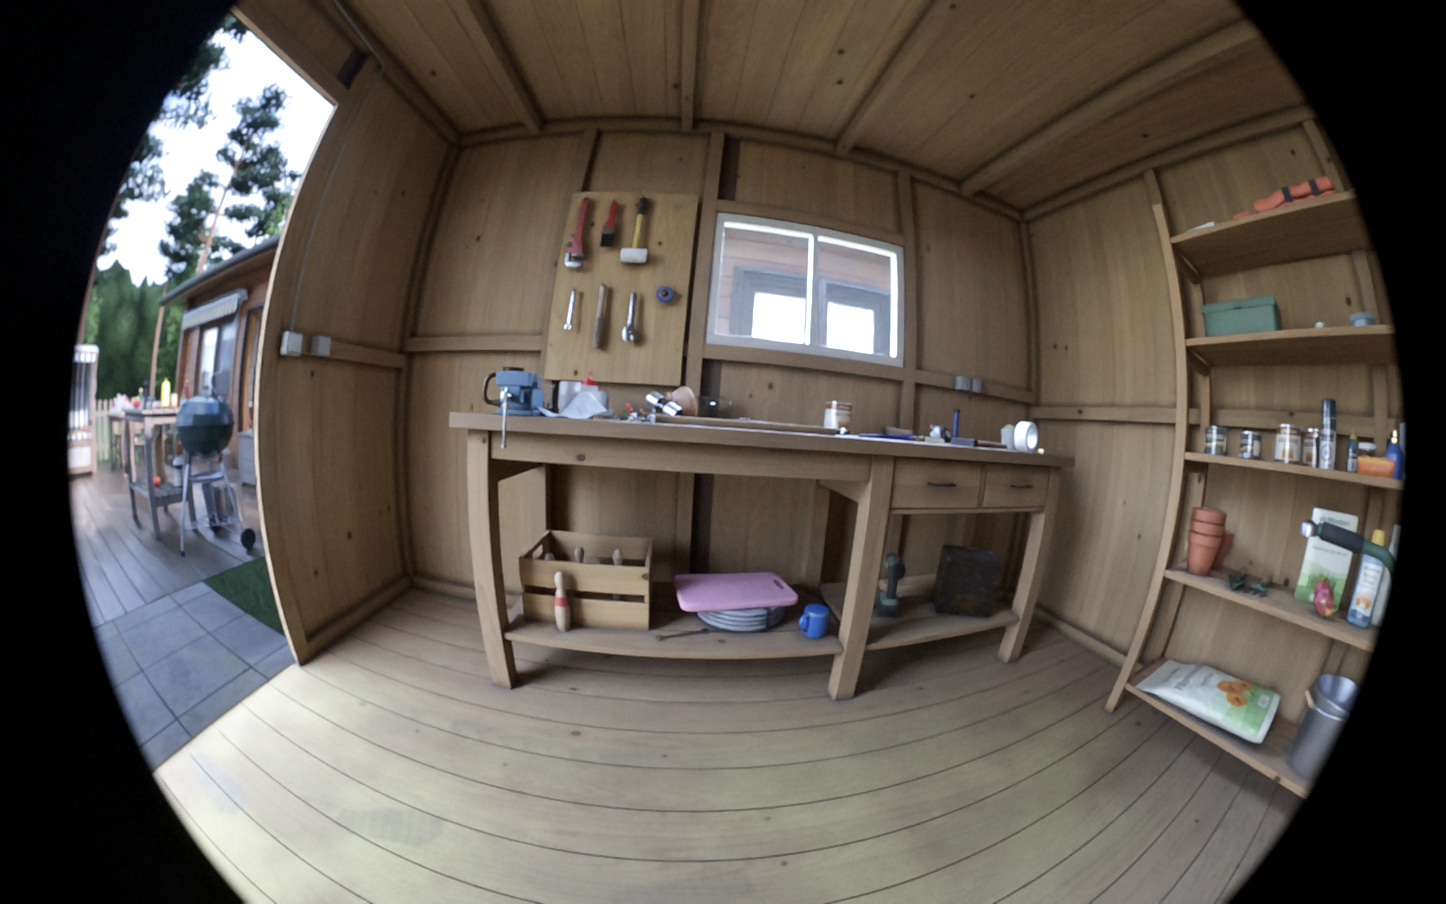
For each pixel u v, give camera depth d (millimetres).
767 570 1683
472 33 627
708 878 475
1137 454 1122
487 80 958
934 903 354
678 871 486
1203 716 399
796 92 1201
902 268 1631
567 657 1243
